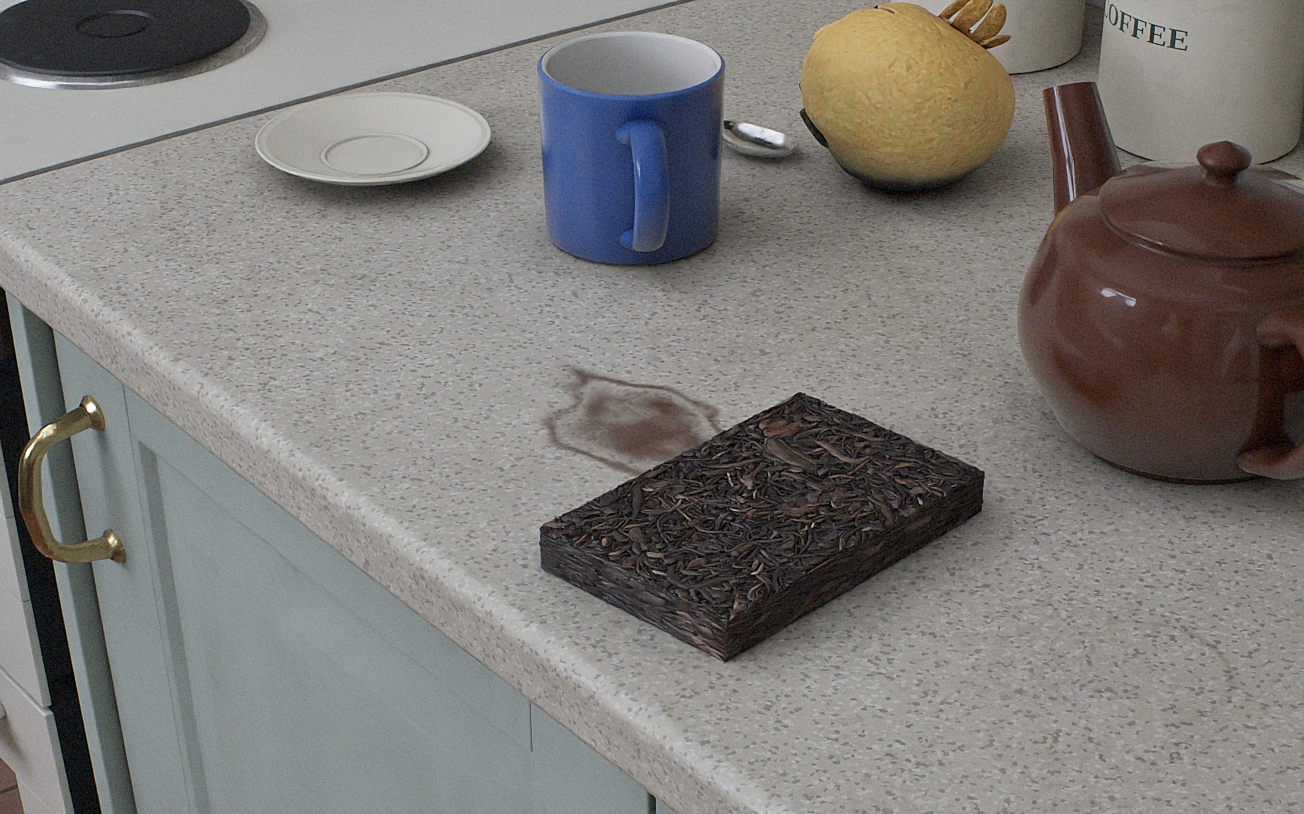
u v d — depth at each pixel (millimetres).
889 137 1178
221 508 1216
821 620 922
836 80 1181
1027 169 1251
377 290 1143
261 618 1210
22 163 1279
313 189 1233
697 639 904
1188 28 1209
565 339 1103
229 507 1186
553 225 1169
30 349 1287
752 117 1305
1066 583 941
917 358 1088
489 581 944
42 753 1484
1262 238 943
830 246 1179
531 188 1233
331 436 1034
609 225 1146
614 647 908
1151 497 992
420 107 1282
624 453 1021
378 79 1354
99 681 1423
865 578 942
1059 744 858
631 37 1170
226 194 1230
